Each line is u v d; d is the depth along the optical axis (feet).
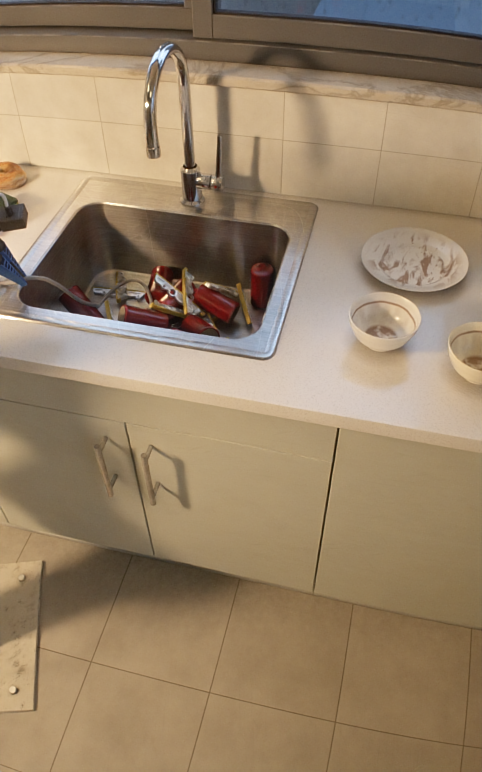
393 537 4.237
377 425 3.285
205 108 4.380
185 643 5.303
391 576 4.608
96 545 5.888
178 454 4.140
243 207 4.589
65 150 4.878
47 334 3.737
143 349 3.645
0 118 4.800
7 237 4.392
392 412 3.312
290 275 4.061
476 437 3.198
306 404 3.355
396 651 5.233
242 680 5.098
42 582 5.675
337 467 3.838
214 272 4.830
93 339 3.704
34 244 4.310
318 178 4.554
